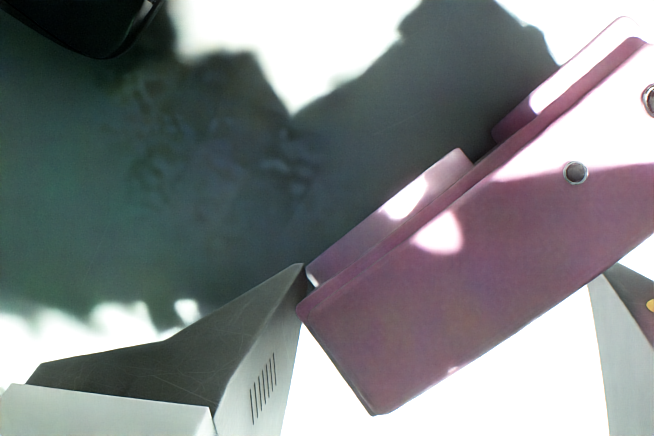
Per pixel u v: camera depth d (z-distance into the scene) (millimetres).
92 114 190
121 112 183
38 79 201
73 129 195
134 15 160
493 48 119
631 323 62
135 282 187
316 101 148
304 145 151
